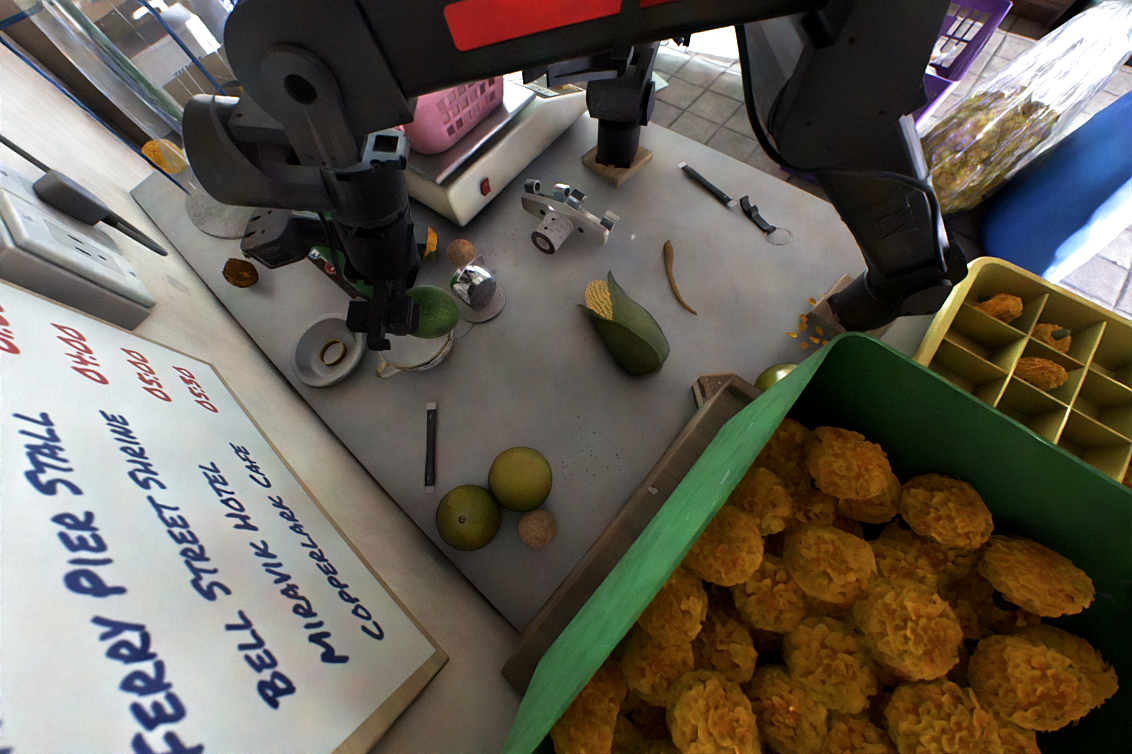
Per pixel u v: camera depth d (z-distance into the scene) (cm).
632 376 44.5
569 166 57.2
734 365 43.4
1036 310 37.3
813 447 19.7
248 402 35.8
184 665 11.5
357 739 13.8
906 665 15.3
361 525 32.6
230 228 61.9
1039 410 35.7
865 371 18.5
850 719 16.9
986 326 38.4
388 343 28.7
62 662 9.2
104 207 30.7
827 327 42.3
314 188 21.2
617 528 29.8
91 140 88.7
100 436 16.5
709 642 19.9
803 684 18.2
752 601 19.6
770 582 19.3
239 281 54.6
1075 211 103.3
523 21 14.1
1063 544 17.3
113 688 9.6
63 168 51.2
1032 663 15.1
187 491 18.0
